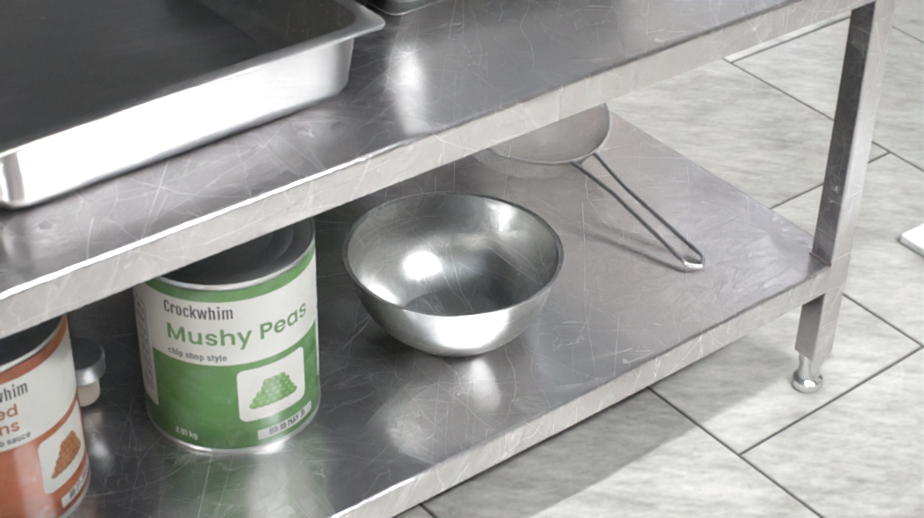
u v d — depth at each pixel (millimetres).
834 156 1582
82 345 1421
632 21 1341
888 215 2030
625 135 1837
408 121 1199
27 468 1261
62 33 1302
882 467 1646
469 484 1615
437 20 1333
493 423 1432
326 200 1154
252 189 1120
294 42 1273
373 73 1258
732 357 1790
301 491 1355
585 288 1598
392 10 1339
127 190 1116
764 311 1597
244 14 1319
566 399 1461
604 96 1289
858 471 1641
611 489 1614
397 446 1404
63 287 1043
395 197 1722
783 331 1830
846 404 1727
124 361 1488
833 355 1796
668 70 1324
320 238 1657
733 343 1810
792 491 1616
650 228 1651
